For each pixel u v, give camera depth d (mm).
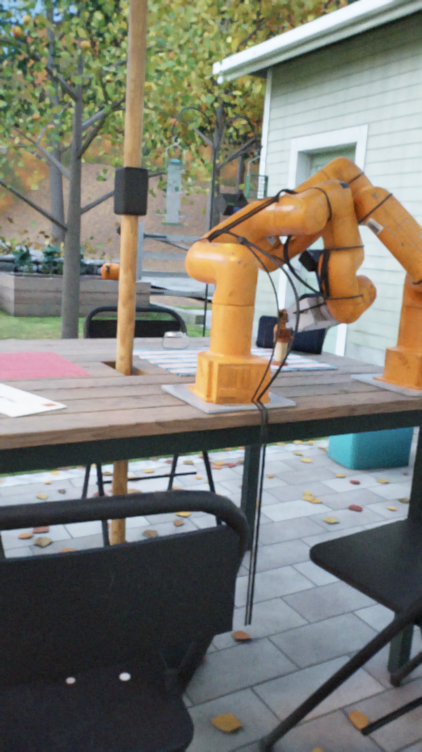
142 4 1294
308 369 1564
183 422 1059
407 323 1415
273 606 1858
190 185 7094
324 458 3249
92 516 563
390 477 3029
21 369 1359
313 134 6225
